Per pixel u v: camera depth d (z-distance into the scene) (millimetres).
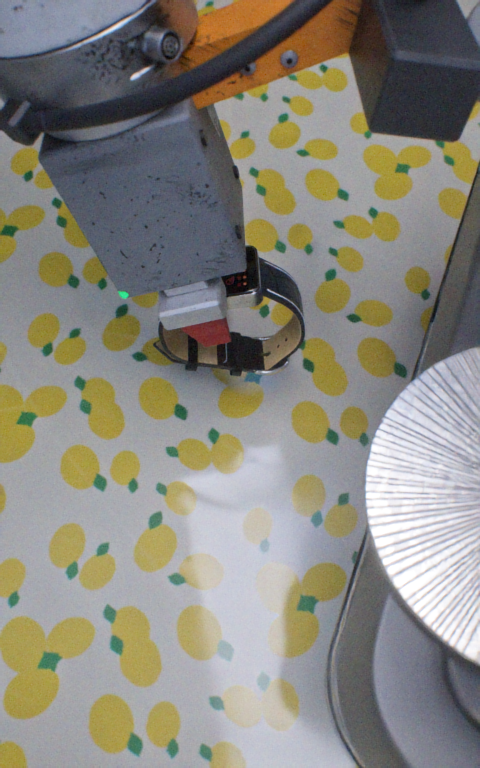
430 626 183
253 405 427
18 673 365
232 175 310
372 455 205
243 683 365
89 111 207
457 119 209
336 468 413
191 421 422
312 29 233
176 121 240
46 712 358
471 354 217
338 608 381
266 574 388
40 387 429
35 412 422
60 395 427
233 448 416
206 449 416
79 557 389
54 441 415
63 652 369
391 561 191
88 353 439
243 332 447
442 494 199
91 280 460
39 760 349
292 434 421
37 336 443
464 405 210
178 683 365
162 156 250
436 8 214
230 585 385
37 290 456
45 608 378
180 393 429
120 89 223
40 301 453
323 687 365
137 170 254
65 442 415
